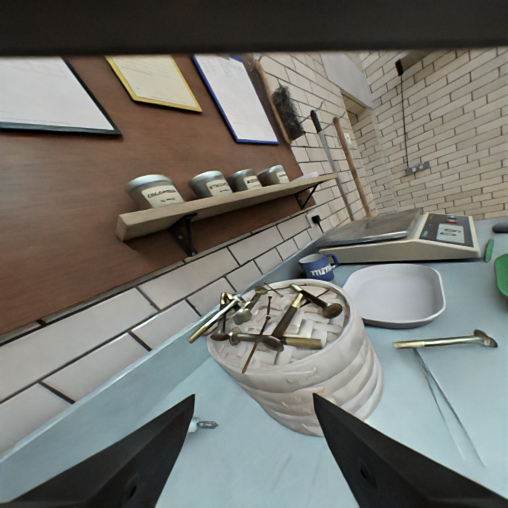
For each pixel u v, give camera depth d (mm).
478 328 227
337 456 64
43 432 214
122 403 263
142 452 51
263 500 152
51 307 250
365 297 364
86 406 239
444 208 1952
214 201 292
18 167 243
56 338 262
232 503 157
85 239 280
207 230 421
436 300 283
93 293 280
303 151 793
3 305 224
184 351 328
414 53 1406
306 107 855
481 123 1493
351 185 1155
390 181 2003
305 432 181
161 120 377
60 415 230
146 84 354
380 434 55
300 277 589
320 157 899
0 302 223
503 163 1548
